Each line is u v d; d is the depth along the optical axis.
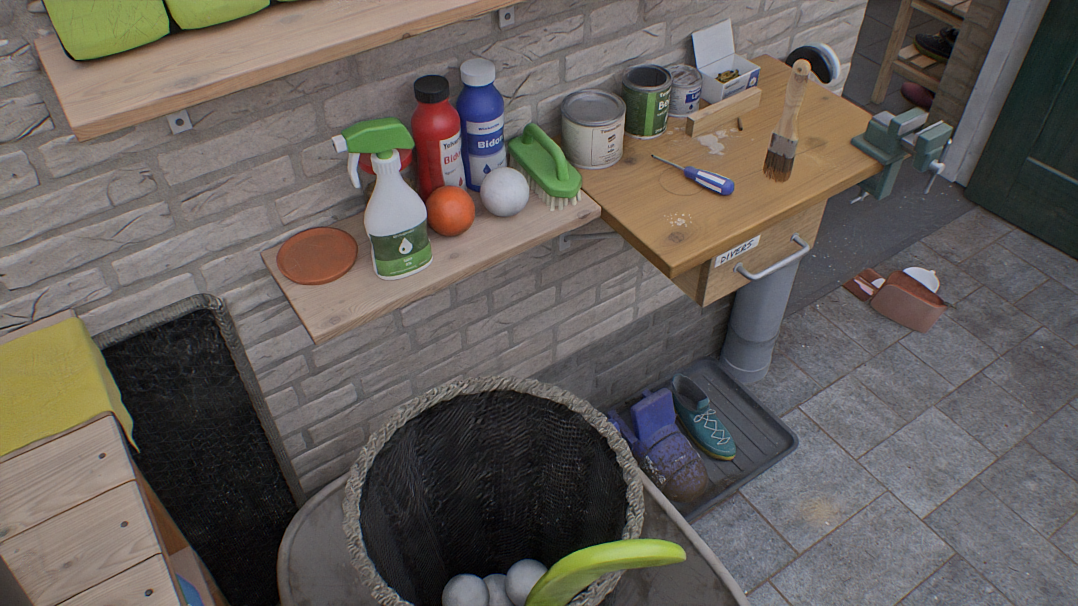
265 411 1.338
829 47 1.532
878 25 3.534
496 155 1.212
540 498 1.175
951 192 2.710
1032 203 2.503
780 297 1.937
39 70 0.859
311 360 1.367
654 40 1.364
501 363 1.687
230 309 1.201
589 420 0.984
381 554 1.004
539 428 1.070
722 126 1.378
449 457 1.088
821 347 2.244
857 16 1.657
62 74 0.783
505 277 1.523
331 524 1.279
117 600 0.709
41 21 0.834
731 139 1.352
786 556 1.815
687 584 1.234
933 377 2.168
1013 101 2.403
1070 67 2.231
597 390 1.994
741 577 1.782
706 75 1.404
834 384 2.153
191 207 1.064
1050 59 2.263
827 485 1.941
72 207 0.972
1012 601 1.735
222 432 1.322
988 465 1.975
